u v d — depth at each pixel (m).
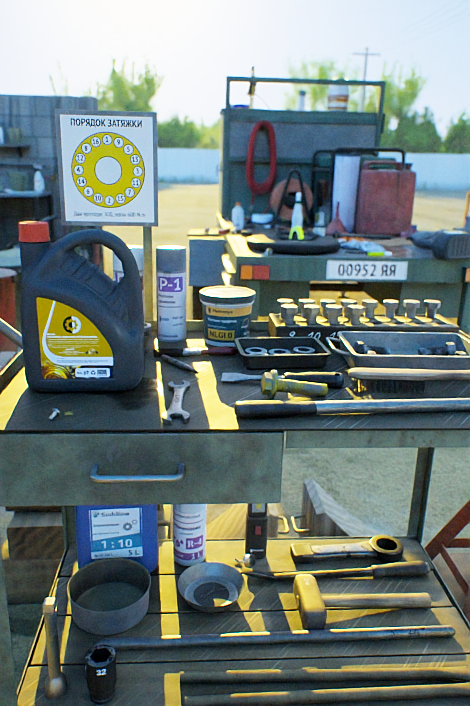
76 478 0.886
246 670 1.131
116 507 1.346
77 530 1.369
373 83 4.628
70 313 0.946
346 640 1.227
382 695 1.088
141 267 1.255
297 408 0.914
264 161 4.753
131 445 0.875
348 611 1.314
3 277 3.419
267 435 0.883
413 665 1.175
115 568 1.374
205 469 0.894
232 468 0.896
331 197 4.145
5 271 3.517
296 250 2.955
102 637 1.226
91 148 1.261
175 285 1.259
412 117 46.851
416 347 1.248
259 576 1.394
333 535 1.735
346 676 1.127
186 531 1.417
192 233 4.213
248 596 1.353
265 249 3.010
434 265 2.981
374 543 1.511
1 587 0.938
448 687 1.102
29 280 0.934
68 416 0.905
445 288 3.201
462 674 1.137
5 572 1.614
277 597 1.352
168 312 1.275
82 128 1.248
